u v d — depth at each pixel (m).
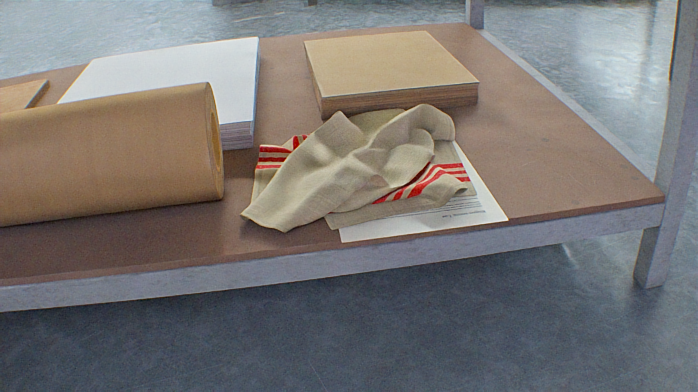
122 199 0.745
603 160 0.875
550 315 0.836
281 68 1.295
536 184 0.822
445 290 0.899
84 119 0.718
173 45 2.149
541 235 0.773
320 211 0.761
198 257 0.708
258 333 0.835
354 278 0.935
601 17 2.308
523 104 1.070
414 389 0.735
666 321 0.801
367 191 0.789
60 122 0.714
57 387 0.739
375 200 0.792
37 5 3.369
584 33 2.088
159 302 0.897
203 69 1.183
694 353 0.739
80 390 0.736
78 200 0.730
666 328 0.789
